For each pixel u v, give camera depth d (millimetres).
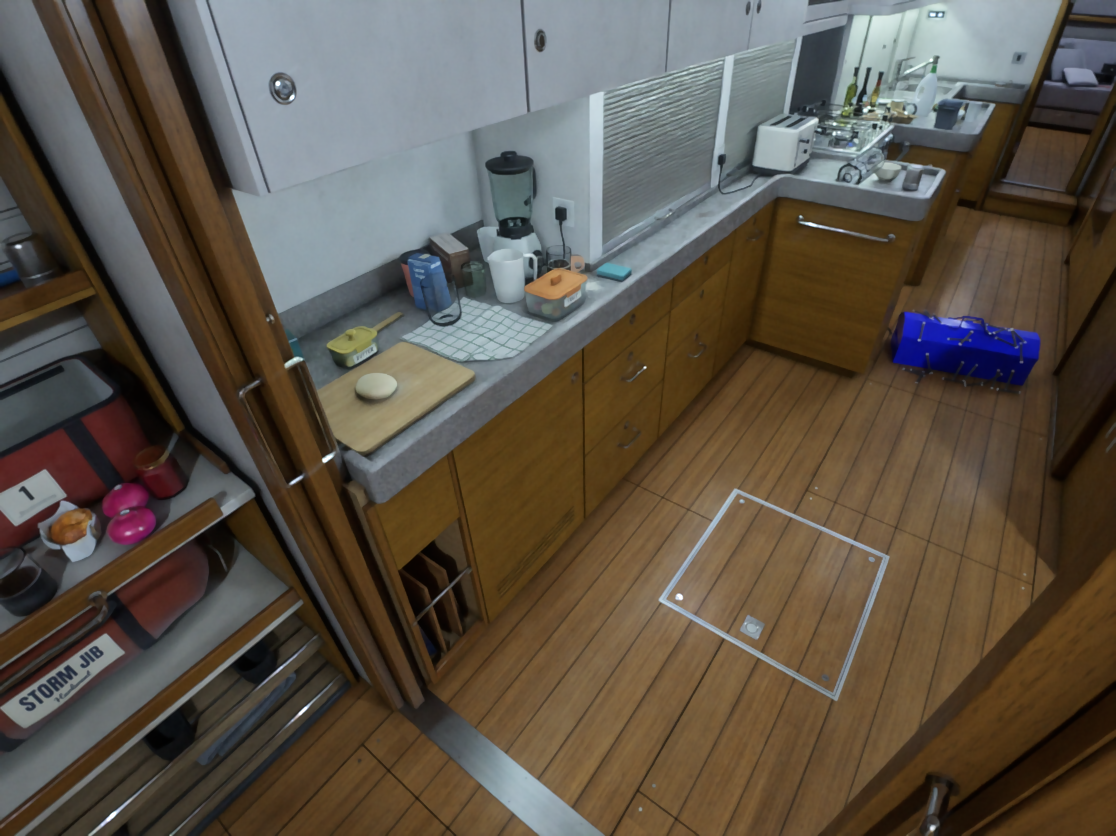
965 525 2129
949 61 4533
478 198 1963
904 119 3260
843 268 2588
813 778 1490
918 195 2351
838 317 2724
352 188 1562
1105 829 309
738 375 2946
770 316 2941
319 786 1517
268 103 708
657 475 2405
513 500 1645
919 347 2888
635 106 1729
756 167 2592
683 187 2193
